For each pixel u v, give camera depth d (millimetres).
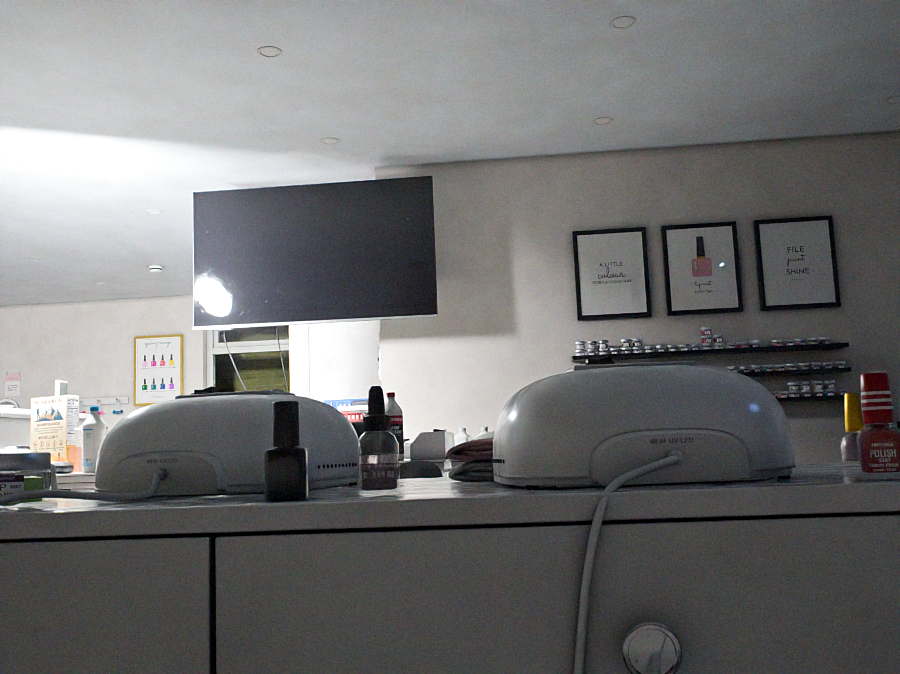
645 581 562
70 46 3245
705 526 562
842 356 4396
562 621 564
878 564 550
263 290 4477
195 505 611
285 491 625
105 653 590
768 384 4414
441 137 4340
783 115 4225
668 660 531
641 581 562
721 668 551
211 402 815
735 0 3099
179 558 593
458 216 4678
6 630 599
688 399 638
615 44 3404
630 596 562
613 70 3640
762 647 550
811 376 4398
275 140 4291
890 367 4367
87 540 602
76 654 592
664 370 677
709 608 556
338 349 6337
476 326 4595
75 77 3506
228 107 3865
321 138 4288
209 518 595
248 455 758
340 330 6353
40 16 3020
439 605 573
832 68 3706
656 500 567
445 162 4719
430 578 575
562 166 4656
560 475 627
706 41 3409
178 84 3609
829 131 4473
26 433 5565
